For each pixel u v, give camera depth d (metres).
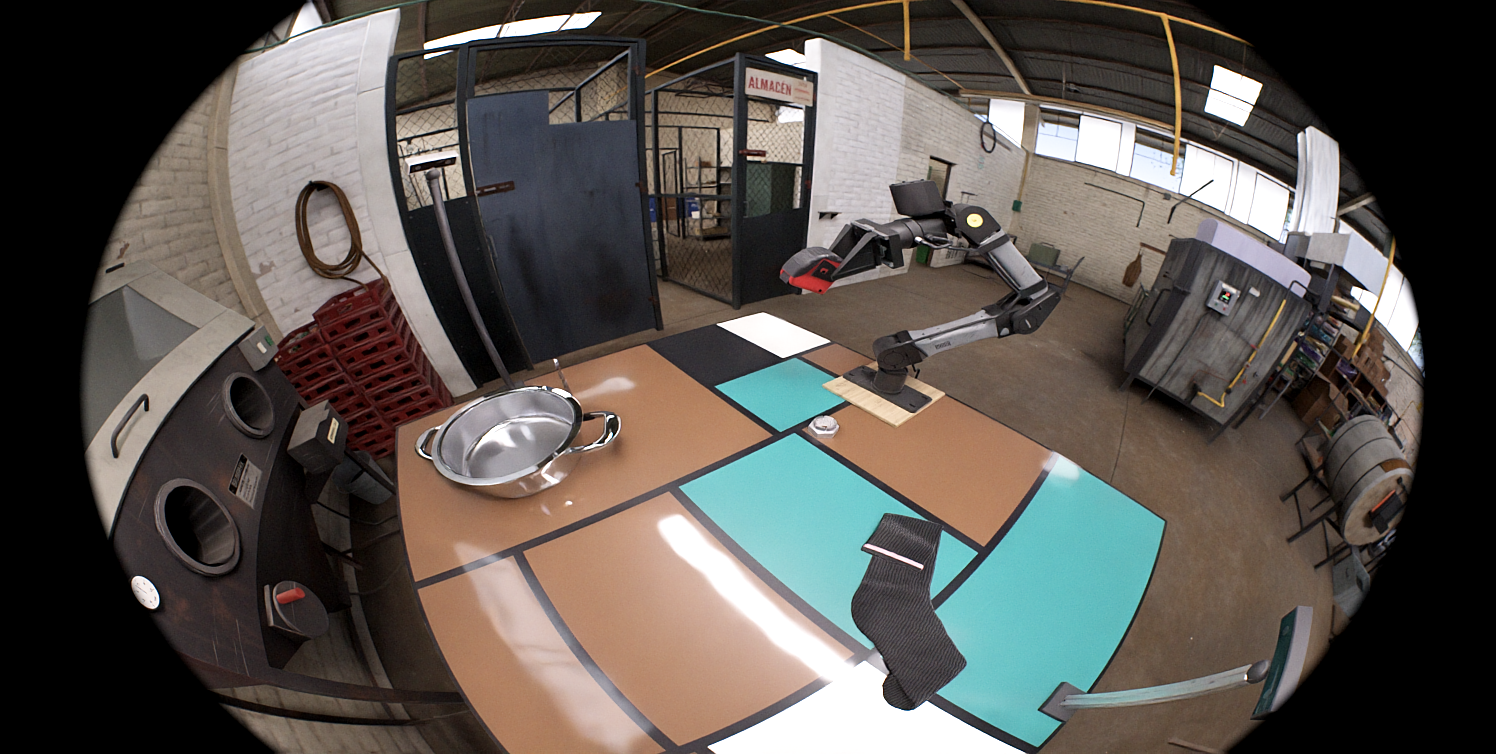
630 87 1.341
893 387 0.714
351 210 0.905
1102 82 1.876
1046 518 0.457
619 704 0.235
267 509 0.276
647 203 2.027
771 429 0.657
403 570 0.944
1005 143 4.040
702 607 0.368
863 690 0.259
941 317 3.202
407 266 1.349
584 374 0.802
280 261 0.760
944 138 3.167
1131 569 0.331
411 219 1.203
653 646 0.314
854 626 0.342
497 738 0.145
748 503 0.515
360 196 0.912
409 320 1.537
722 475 0.562
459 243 1.479
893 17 2.259
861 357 0.885
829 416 0.652
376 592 0.802
